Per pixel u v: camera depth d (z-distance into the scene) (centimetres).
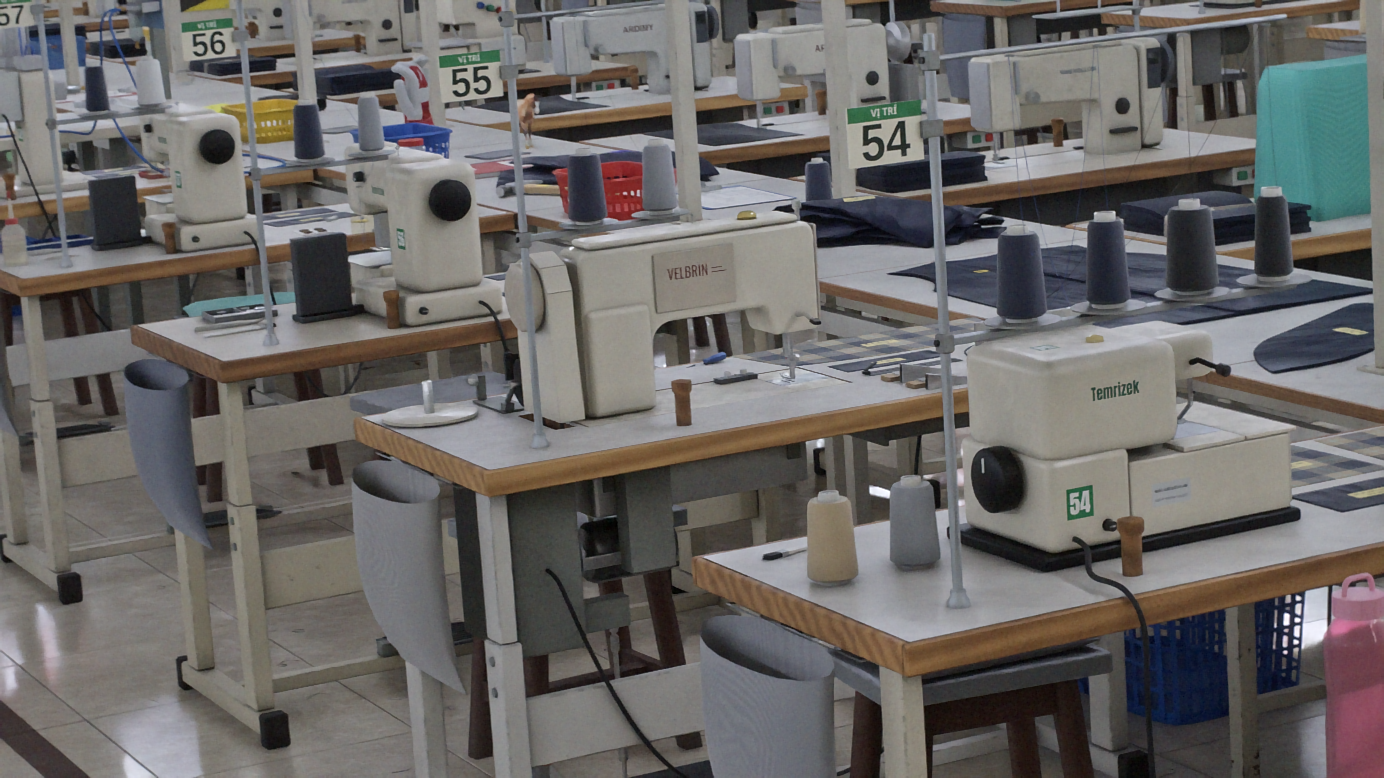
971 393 408.8
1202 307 568.0
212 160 722.7
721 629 406.5
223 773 587.9
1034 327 378.7
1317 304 565.9
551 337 501.8
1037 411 395.5
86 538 783.2
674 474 511.6
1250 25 1378.8
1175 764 555.7
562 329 502.5
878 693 458.9
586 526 510.6
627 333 508.8
